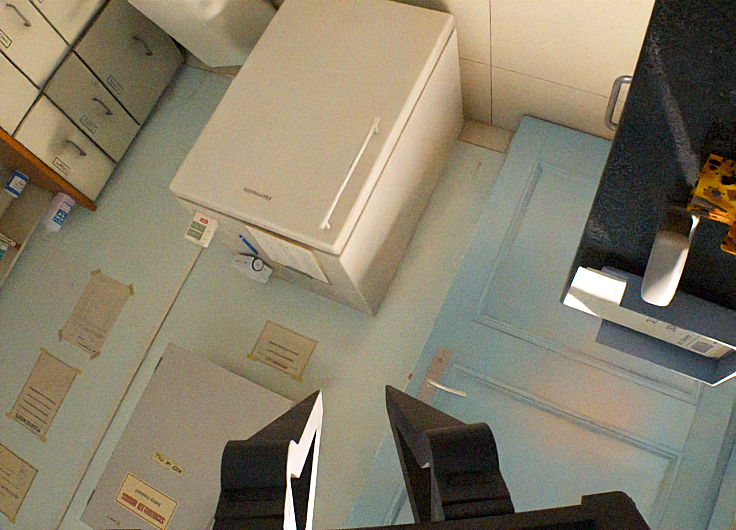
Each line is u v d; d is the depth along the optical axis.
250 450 0.171
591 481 1.632
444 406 1.777
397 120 1.621
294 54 1.772
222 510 0.158
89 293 2.308
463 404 1.771
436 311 2.033
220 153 1.687
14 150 1.993
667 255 0.510
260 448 0.172
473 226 2.120
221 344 2.129
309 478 0.210
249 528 0.152
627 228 0.591
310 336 2.081
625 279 0.671
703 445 1.607
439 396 1.783
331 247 1.520
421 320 2.031
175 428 1.765
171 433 1.762
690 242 0.546
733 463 1.599
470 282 1.897
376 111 1.642
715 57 0.349
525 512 0.154
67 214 2.369
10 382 2.232
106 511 1.707
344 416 1.960
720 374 0.733
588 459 1.655
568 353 1.763
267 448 0.172
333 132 1.642
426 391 1.793
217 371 1.808
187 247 2.300
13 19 1.785
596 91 1.813
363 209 1.612
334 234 1.529
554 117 2.032
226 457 0.170
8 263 2.384
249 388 1.770
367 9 1.787
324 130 1.650
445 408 1.778
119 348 2.197
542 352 1.783
